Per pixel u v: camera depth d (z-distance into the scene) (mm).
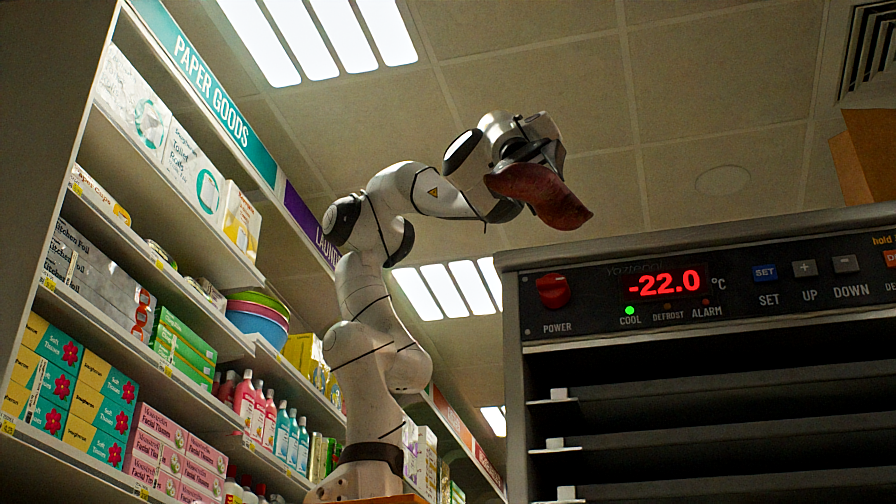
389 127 3062
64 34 2180
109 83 2205
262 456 2708
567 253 908
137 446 2122
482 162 1603
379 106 2966
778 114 2976
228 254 2705
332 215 1877
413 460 4340
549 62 2773
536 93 2900
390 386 1742
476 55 2747
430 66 2793
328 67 2793
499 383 5052
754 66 2777
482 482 6766
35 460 1838
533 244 3725
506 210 1633
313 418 3376
